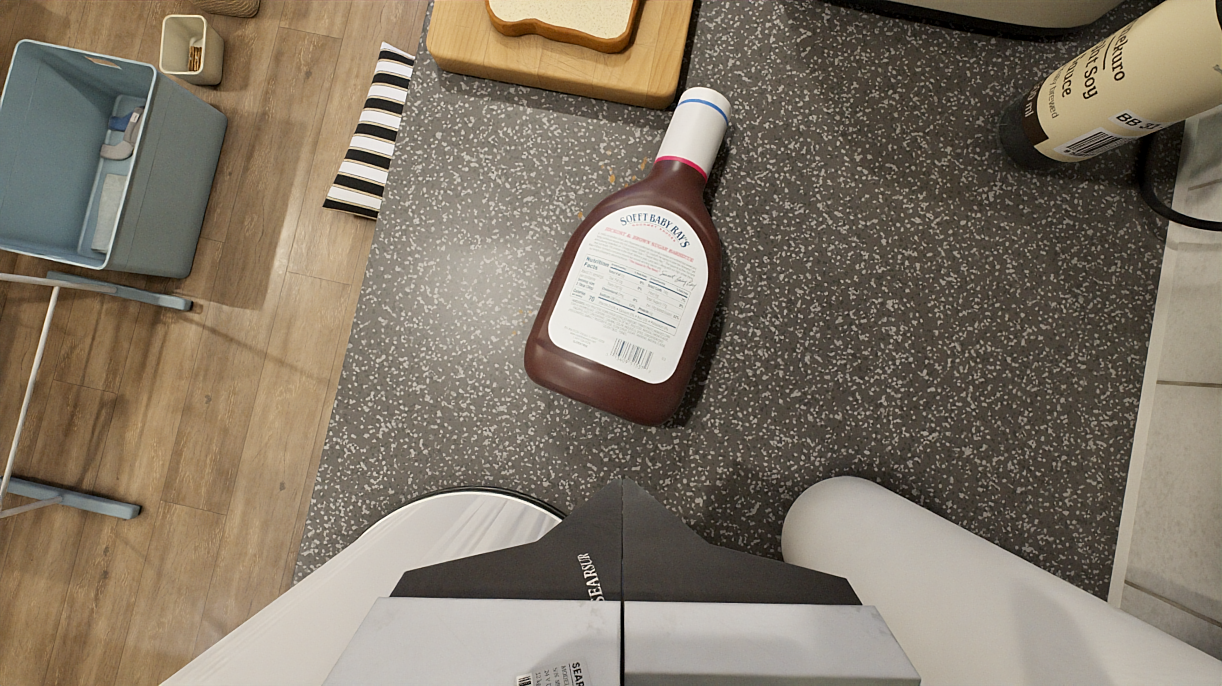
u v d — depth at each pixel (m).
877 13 0.366
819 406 0.353
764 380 0.354
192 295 1.292
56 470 1.275
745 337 0.356
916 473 0.349
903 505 0.283
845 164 0.361
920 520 0.258
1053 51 0.362
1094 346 0.351
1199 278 0.332
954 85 0.362
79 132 1.249
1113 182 0.357
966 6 0.340
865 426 0.351
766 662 0.060
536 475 0.354
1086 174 0.357
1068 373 0.351
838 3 0.367
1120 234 0.355
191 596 1.254
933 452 0.350
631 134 0.365
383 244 0.364
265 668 0.157
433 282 0.362
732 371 0.355
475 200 0.364
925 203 0.358
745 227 0.360
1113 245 0.355
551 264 0.361
